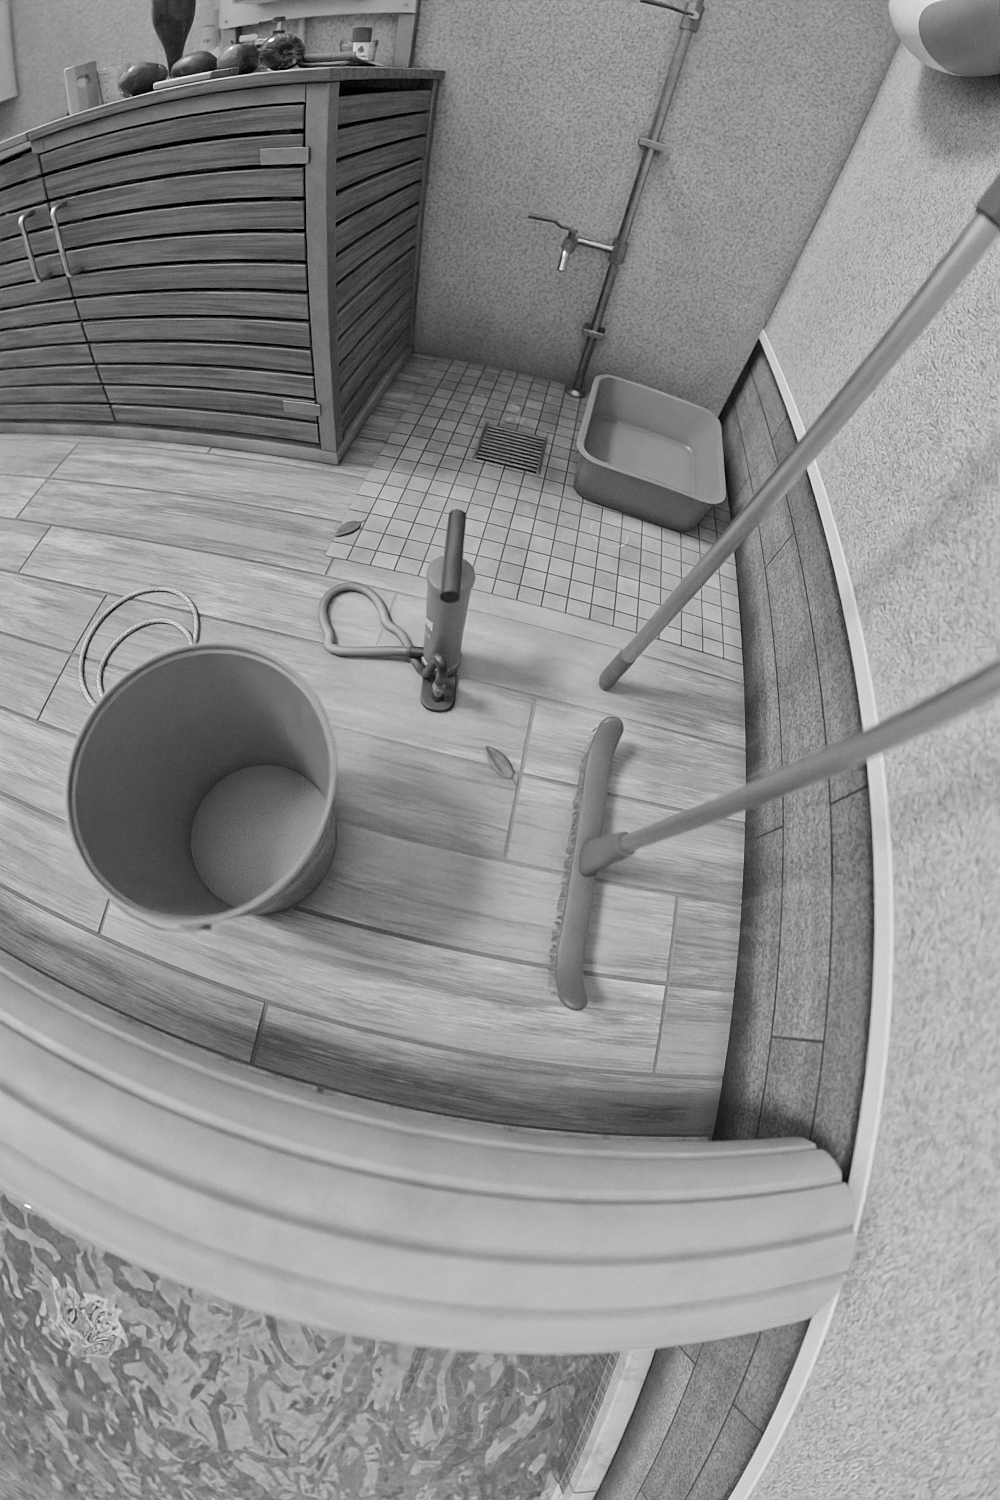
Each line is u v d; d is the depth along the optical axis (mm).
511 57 643
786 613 941
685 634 1089
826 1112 482
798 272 947
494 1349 251
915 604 557
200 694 645
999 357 392
